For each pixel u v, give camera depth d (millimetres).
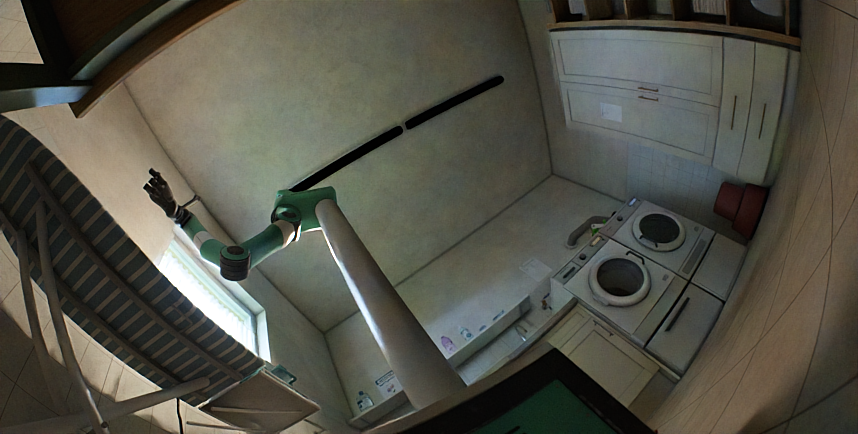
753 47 840
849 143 120
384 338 665
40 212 316
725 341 582
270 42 1861
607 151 2917
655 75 1570
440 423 301
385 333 670
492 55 2808
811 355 103
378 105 2498
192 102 1748
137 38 316
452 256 3480
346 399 2426
